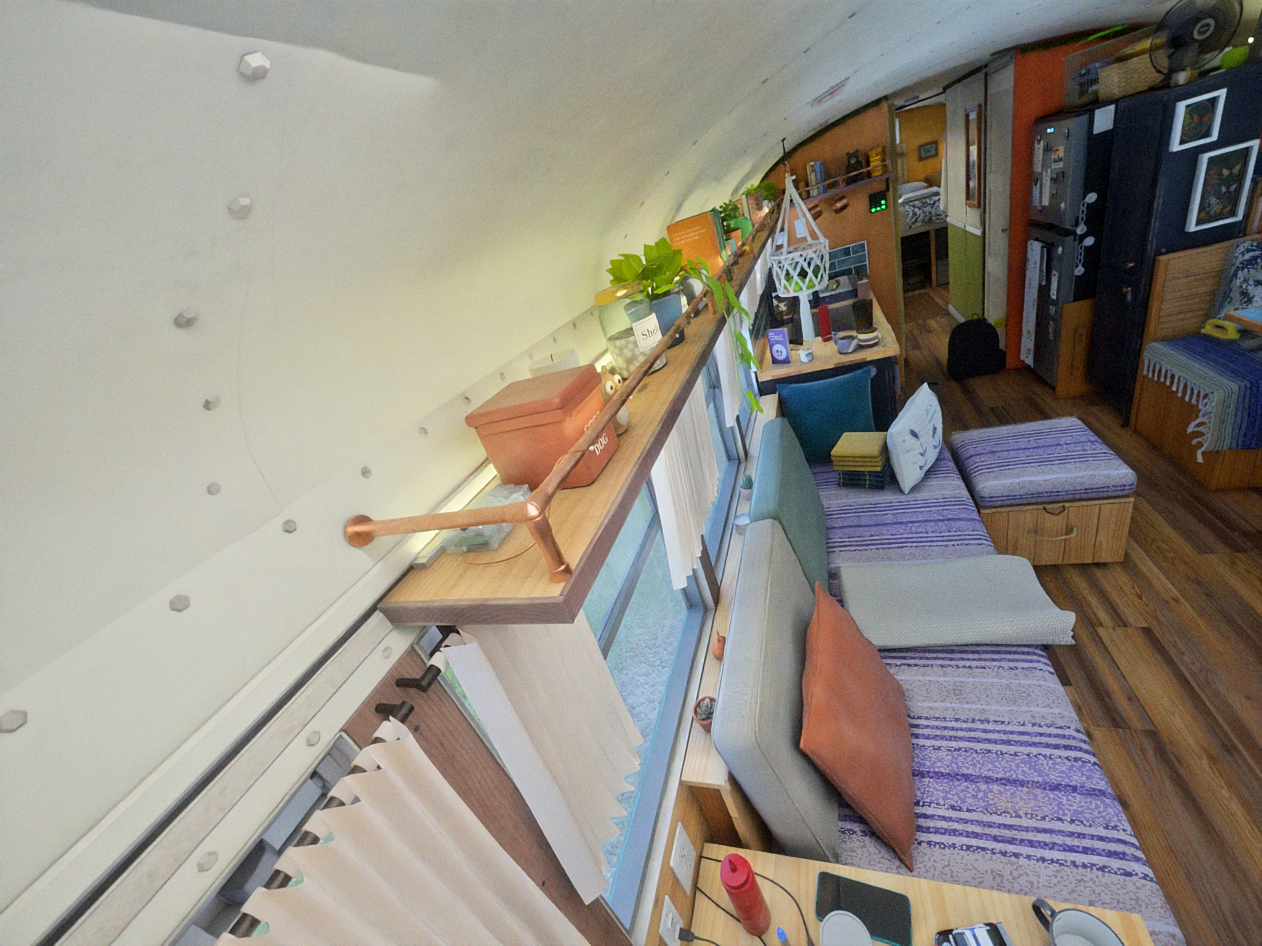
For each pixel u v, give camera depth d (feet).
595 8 0.893
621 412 1.816
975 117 11.588
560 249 2.124
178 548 0.943
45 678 0.781
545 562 1.255
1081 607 6.078
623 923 2.469
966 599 4.660
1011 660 4.233
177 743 0.918
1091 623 5.866
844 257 11.512
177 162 0.569
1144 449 8.126
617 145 1.713
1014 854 3.159
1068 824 3.203
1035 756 3.577
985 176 11.604
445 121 0.878
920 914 2.705
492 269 1.648
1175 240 7.288
